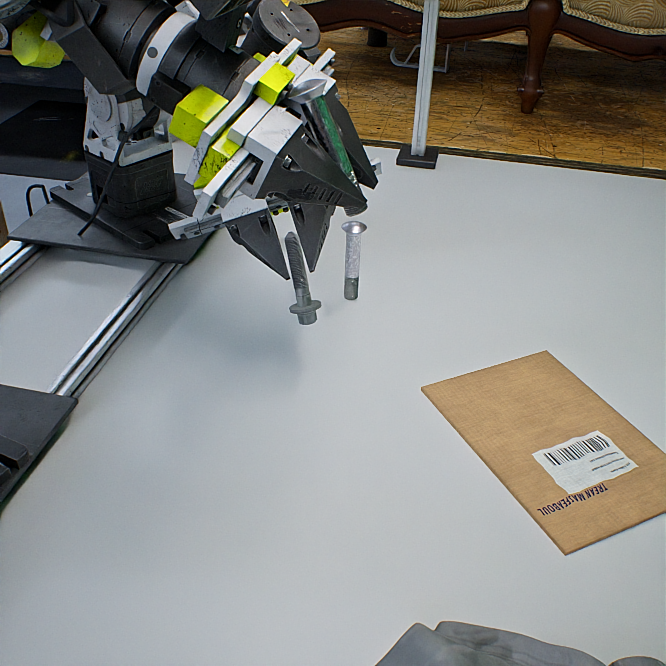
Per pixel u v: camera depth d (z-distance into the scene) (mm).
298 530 565
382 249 929
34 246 875
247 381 710
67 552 542
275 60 473
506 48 2113
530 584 529
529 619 506
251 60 467
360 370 728
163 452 629
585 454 634
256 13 645
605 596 522
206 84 456
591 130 1572
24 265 862
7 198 2886
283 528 566
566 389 705
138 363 728
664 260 926
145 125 857
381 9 1563
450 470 620
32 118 3611
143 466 615
